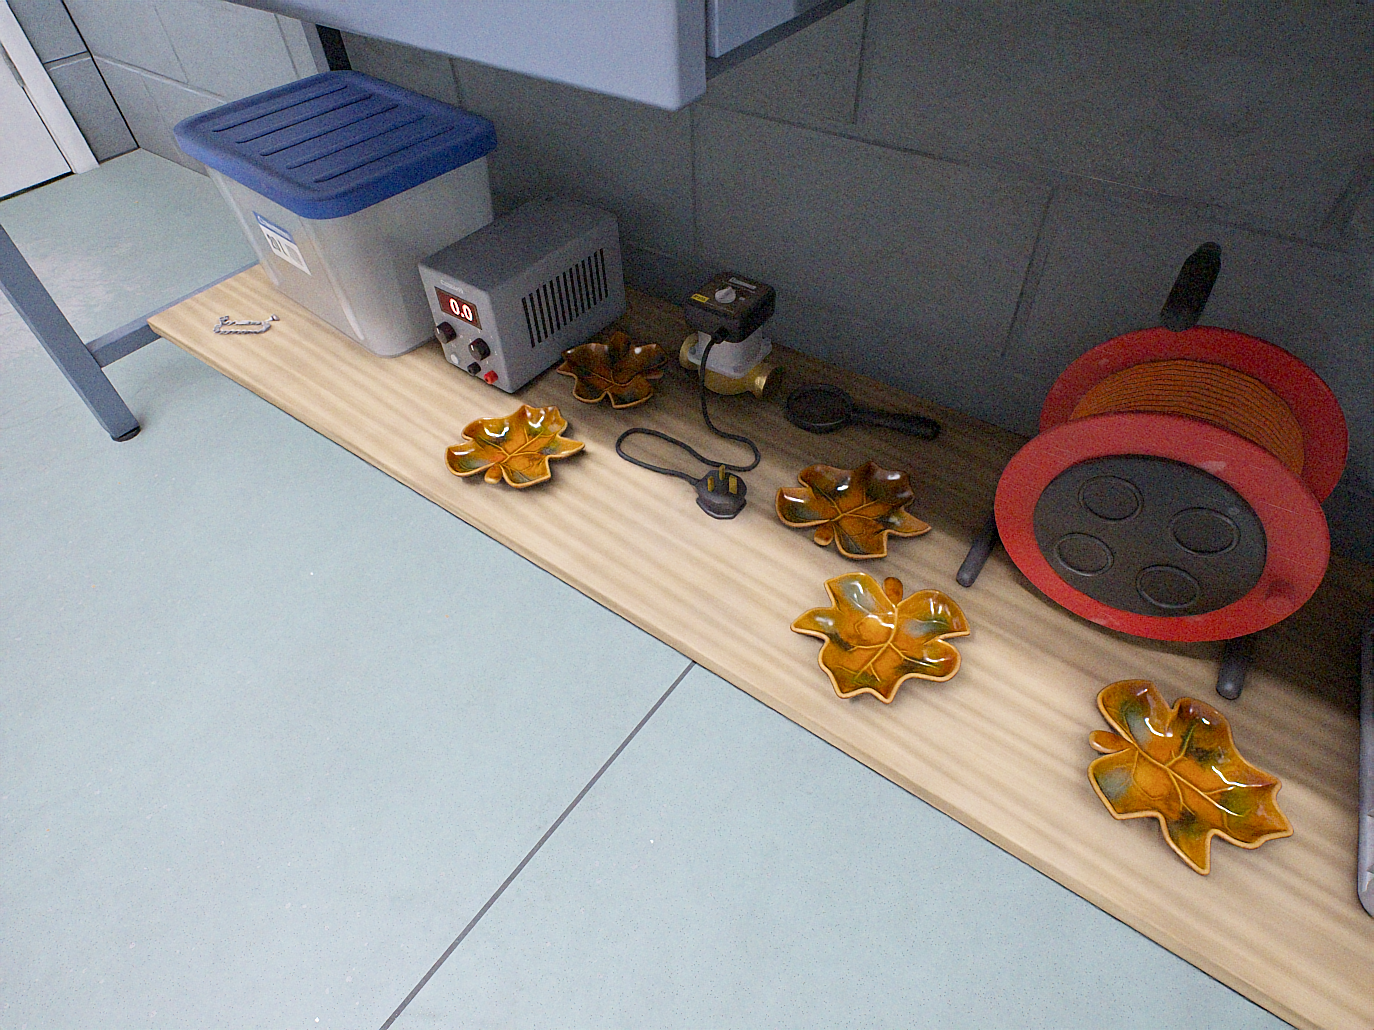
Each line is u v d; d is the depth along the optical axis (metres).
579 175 1.196
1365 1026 0.553
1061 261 0.846
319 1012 0.728
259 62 1.527
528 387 1.081
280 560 1.103
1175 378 0.665
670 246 1.172
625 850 0.814
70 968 0.762
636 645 0.983
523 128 1.207
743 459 0.967
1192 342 0.670
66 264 1.700
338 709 0.940
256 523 1.154
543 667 0.967
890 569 0.842
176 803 0.870
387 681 0.963
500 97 1.197
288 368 1.135
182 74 1.732
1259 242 0.730
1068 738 0.705
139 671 0.989
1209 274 0.603
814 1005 0.715
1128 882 0.622
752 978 0.731
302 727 0.926
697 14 0.235
